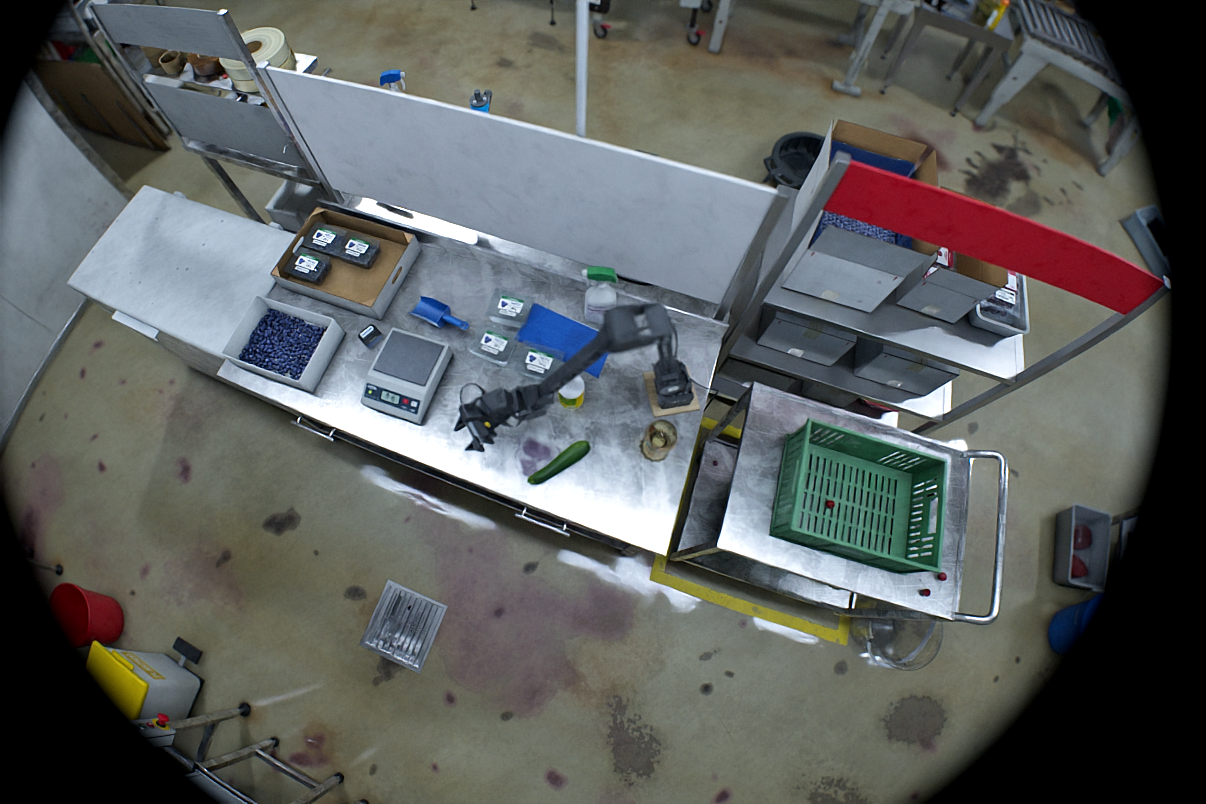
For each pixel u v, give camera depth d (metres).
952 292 1.454
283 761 1.753
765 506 1.418
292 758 1.761
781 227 1.739
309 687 1.892
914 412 1.849
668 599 2.063
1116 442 2.307
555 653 1.971
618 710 1.874
